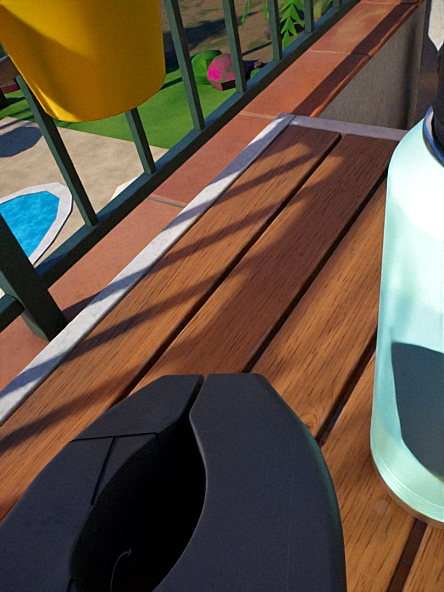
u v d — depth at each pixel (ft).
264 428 0.367
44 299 1.798
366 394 1.122
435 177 0.484
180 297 1.438
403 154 0.541
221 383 0.449
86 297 2.019
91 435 0.383
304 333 1.269
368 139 1.811
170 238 1.637
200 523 0.288
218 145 2.637
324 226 1.533
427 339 0.581
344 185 1.653
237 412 0.395
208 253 1.546
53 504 0.315
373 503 0.962
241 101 2.455
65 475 0.339
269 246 1.517
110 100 1.227
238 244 1.549
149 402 0.427
